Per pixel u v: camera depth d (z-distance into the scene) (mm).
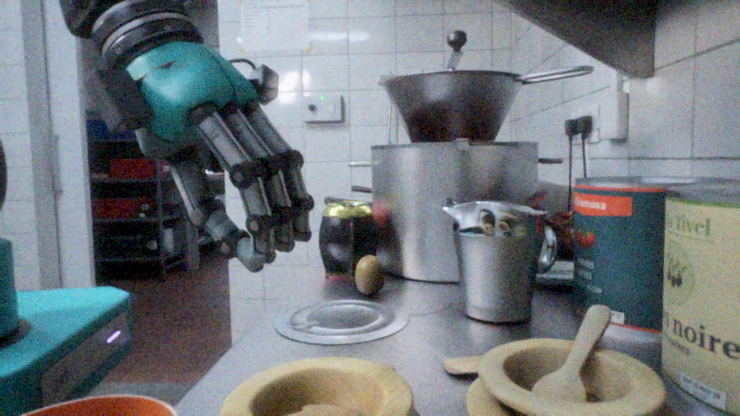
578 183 520
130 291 3912
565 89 1264
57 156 2241
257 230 259
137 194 4603
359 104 2002
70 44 2199
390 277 705
